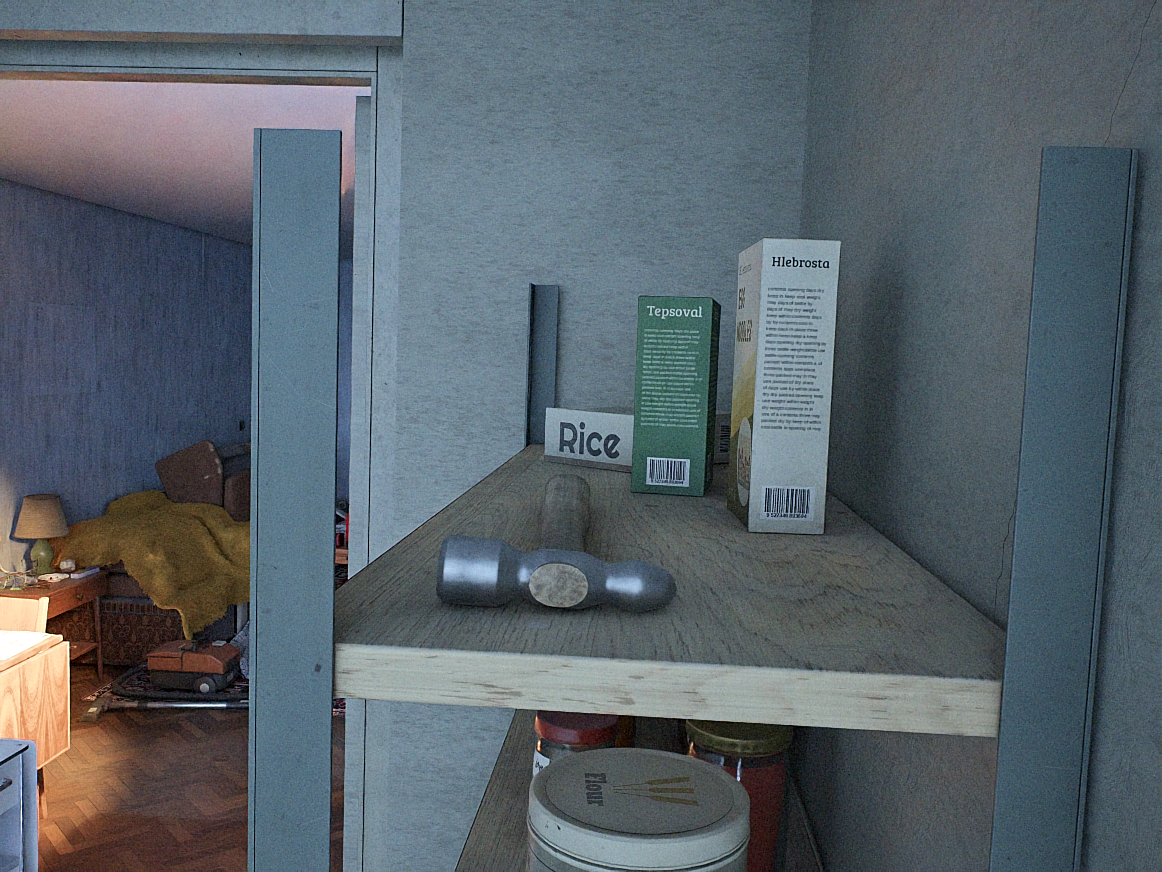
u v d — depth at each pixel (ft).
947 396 1.898
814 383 2.153
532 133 4.018
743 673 1.246
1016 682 1.208
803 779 3.335
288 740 1.276
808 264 2.132
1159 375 1.109
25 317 17.778
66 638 18.284
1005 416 1.584
